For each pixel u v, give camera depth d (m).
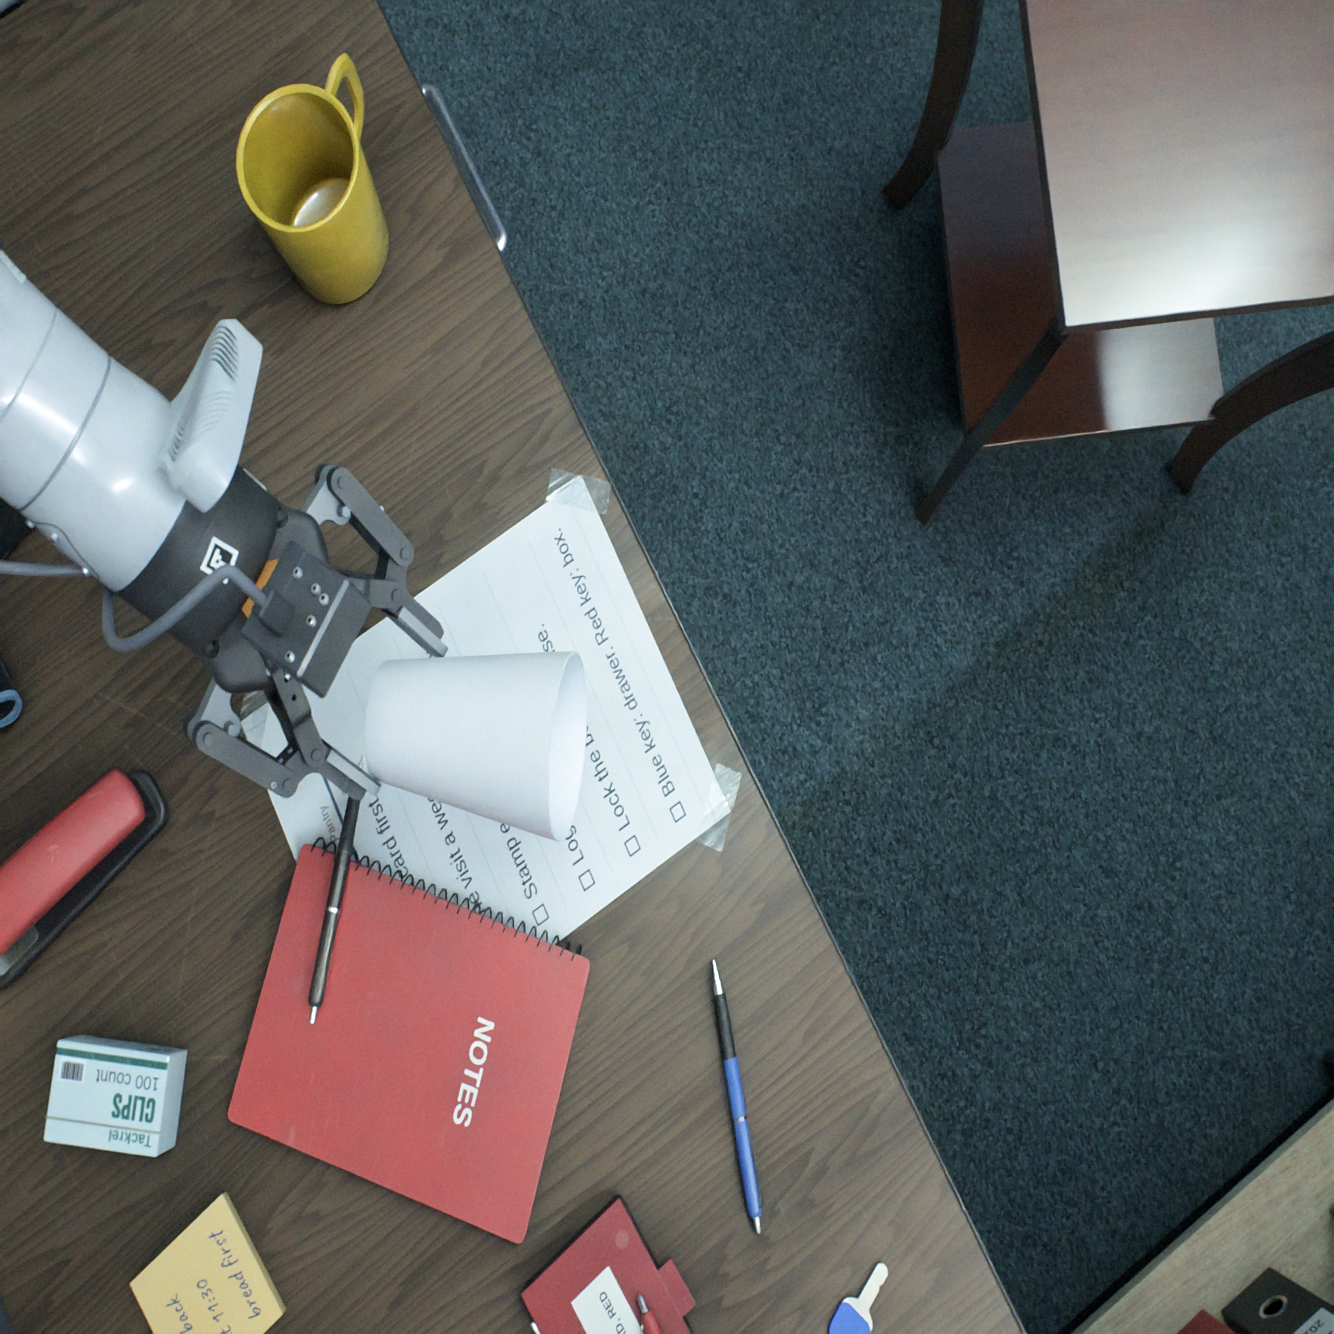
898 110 1.641
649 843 0.765
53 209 0.817
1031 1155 1.465
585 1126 0.742
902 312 1.604
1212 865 1.512
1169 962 1.496
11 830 0.763
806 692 1.536
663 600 0.786
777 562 1.558
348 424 0.799
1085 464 1.578
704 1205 0.737
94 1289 0.728
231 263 0.813
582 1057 0.748
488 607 0.784
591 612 0.784
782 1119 0.744
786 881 0.763
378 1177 0.726
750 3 1.660
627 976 0.754
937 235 1.618
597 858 0.763
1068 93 0.980
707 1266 0.732
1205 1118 1.472
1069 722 1.534
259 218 0.716
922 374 1.593
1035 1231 1.453
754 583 1.554
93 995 0.750
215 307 0.809
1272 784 1.526
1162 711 1.537
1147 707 1.537
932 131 1.448
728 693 1.535
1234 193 0.970
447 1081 0.733
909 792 1.521
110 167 0.822
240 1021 0.749
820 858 1.509
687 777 0.770
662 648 0.781
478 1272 0.731
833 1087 0.747
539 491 0.794
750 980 0.755
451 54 1.647
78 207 0.818
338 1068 0.734
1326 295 0.960
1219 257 0.963
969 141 1.460
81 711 0.773
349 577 0.591
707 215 1.619
